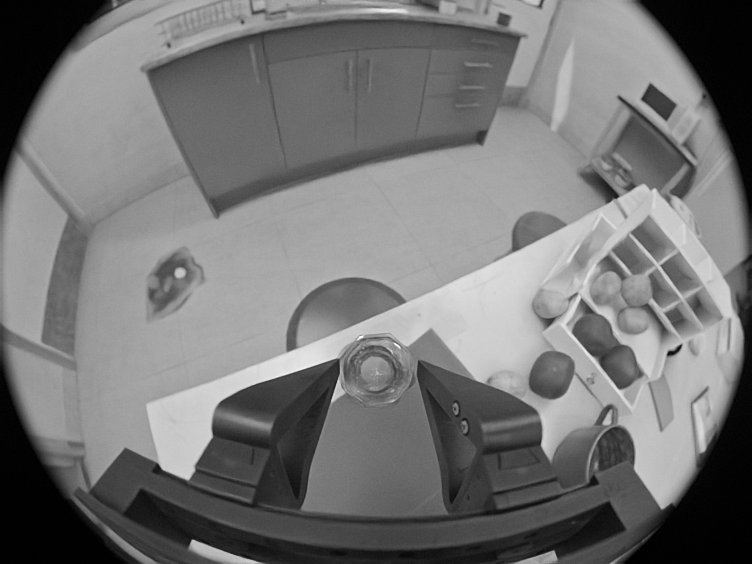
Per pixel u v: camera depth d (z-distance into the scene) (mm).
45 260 770
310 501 226
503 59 1169
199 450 240
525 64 1818
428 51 1020
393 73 1075
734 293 1335
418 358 316
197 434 250
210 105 838
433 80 1183
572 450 218
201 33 702
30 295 620
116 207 1342
